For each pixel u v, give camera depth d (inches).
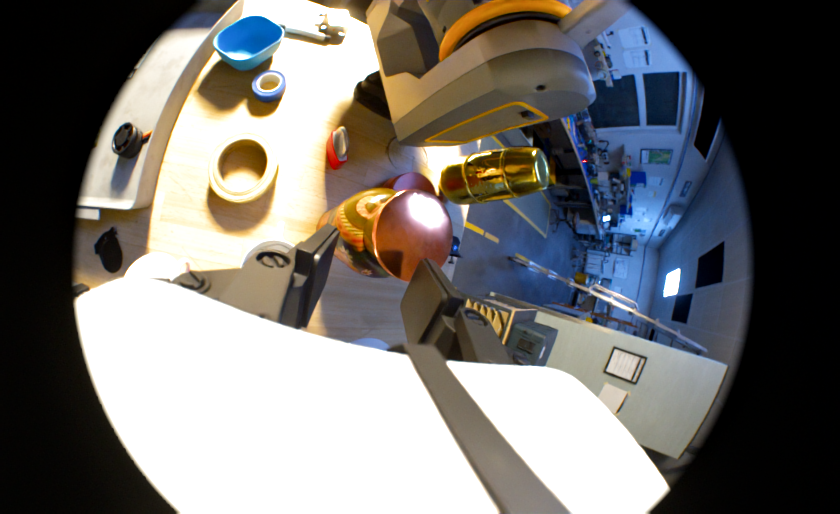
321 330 12.40
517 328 50.04
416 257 4.57
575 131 53.65
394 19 5.49
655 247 140.80
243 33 4.33
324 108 9.72
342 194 11.76
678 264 77.57
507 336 51.31
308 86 8.68
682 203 59.15
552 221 119.12
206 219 7.30
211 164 6.31
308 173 10.29
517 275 96.28
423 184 12.43
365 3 28.62
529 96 4.37
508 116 6.45
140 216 4.43
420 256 4.62
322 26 7.30
